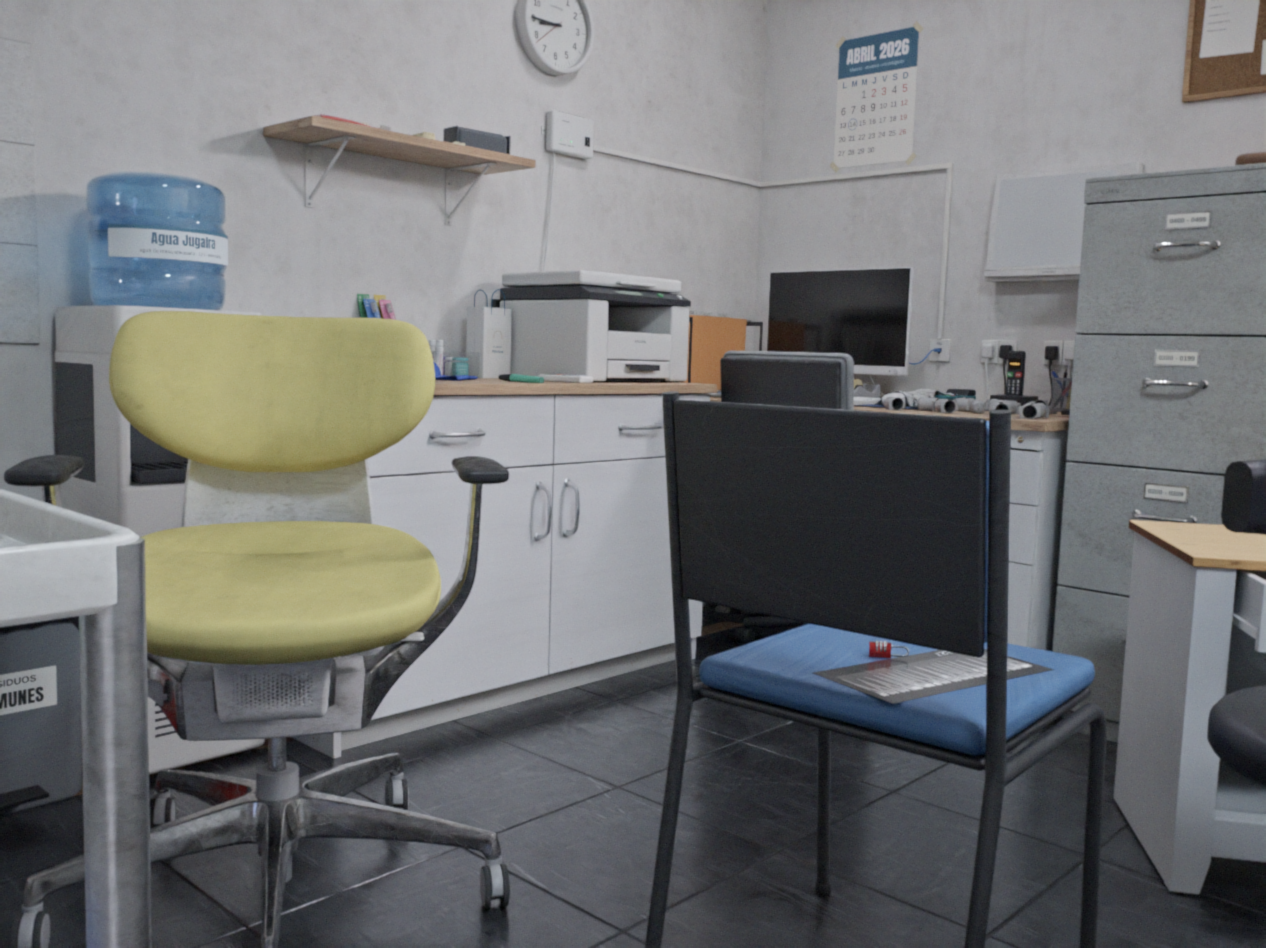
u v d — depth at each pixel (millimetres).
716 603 1394
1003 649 1168
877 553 1233
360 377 1885
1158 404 2505
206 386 1818
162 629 1432
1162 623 1986
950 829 2098
